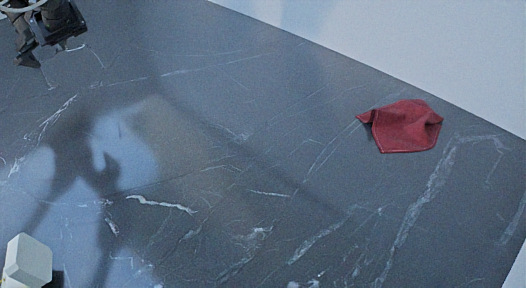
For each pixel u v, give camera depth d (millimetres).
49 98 939
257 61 1084
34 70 1050
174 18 1312
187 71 1038
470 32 836
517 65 790
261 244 631
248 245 629
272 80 1009
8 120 867
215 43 1165
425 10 889
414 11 911
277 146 815
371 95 968
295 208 690
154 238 632
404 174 759
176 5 1407
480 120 902
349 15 1049
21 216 649
